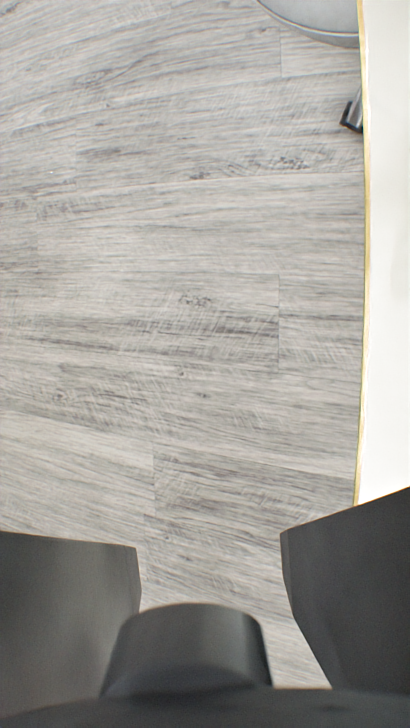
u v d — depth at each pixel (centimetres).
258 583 129.7
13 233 152.1
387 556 6.7
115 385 141.5
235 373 123.1
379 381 27.5
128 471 144.5
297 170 107.4
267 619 130.2
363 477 28.8
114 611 10.1
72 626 8.2
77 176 136.5
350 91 98.5
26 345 156.6
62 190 139.9
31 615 7.0
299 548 10.4
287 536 11.1
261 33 104.9
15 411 164.2
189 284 125.1
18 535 7.0
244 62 108.3
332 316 109.4
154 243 128.0
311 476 117.8
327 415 113.6
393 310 26.5
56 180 140.4
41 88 138.2
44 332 151.8
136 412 139.5
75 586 8.6
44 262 147.4
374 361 27.5
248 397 122.5
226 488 129.6
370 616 7.3
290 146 107.1
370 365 27.6
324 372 112.3
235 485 128.2
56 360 151.1
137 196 128.2
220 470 129.6
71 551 8.6
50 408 155.7
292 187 108.6
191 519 136.6
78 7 127.3
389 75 24.2
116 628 10.1
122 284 134.9
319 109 102.4
